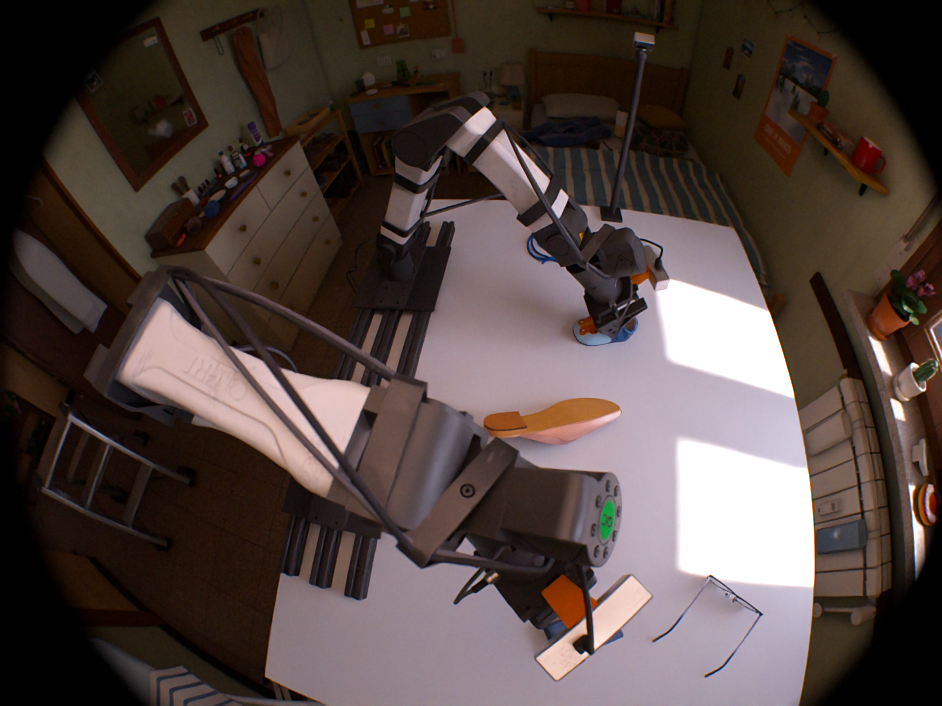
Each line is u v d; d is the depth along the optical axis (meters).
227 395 0.161
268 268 1.541
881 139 0.472
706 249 0.813
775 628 0.361
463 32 1.845
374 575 0.494
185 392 0.156
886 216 0.540
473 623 0.449
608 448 0.579
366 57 2.032
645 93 1.998
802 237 0.993
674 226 0.863
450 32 1.839
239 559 1.252
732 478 0.521
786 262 1.117
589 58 1.860
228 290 0.173
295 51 1.721
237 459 1.516
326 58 2.015
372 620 0.454
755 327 0.678
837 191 0.747
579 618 0.191
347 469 0.130
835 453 0.686
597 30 1.689
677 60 1.721
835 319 0.821
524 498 0.176
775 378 0.609
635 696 0.354
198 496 1.410
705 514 0.497
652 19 1.445
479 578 0.486
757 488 0.503
